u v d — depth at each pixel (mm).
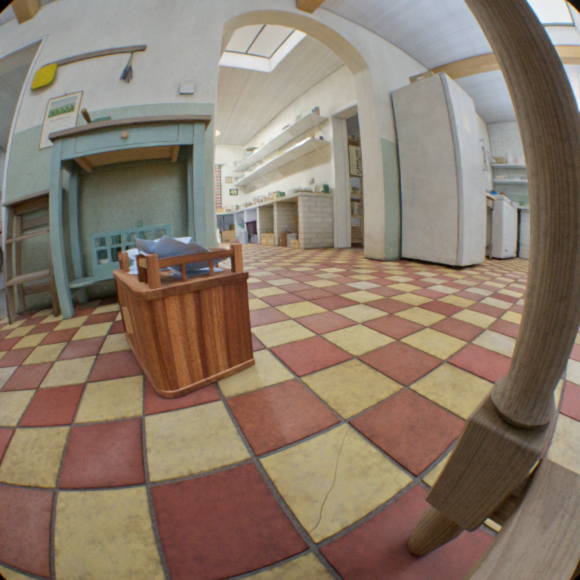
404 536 156
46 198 839
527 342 79
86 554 90
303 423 365
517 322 652
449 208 1644
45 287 914
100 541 117
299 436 337
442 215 1718
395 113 1821
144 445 295
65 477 182
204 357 454
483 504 78
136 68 891
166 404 398
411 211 1987
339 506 213
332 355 581
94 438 277
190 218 1276
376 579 112
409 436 309
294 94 3509
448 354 530
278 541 171
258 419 376
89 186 999
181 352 418
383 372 494
